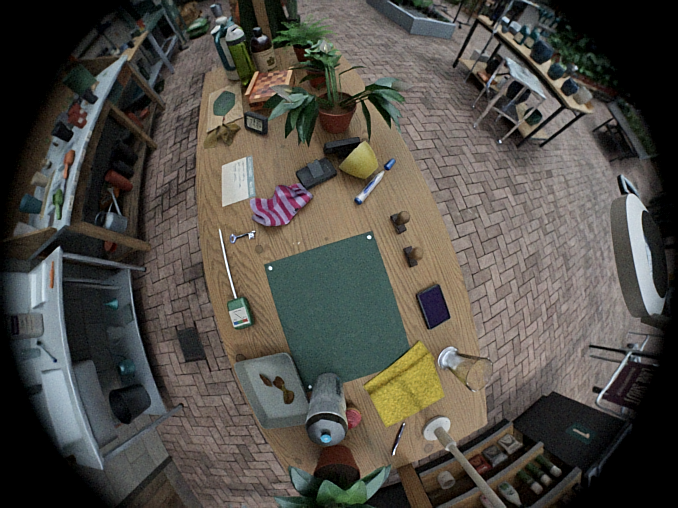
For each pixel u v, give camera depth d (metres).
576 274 1.465
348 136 0.568
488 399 1.269
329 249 0.510
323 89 0.606
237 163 0.548
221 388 1.269
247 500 1.045
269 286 0.497
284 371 0.461
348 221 0.525
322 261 0.506
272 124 0.575
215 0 2.639
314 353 0.471
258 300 0.491
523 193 1.589
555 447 0.669
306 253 0.508
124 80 0.947
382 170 0.551
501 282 1.439
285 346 0.475
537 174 1.649
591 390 1.210
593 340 1.332
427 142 1.622
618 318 1.371
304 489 0.250
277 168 0.547
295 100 0.387
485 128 1.709
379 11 2.240
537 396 1.246
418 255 0.448
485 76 1.561
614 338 1.321
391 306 0.492
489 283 1.432
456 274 0.509
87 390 0.529
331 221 0.524
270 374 0.458
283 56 0.654
